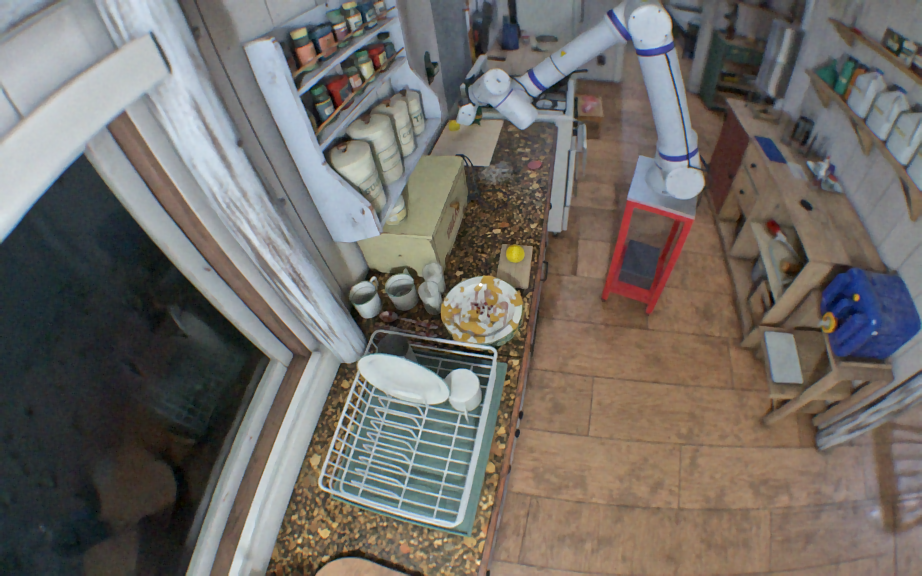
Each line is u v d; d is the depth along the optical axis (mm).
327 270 1008
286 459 802
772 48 1543
